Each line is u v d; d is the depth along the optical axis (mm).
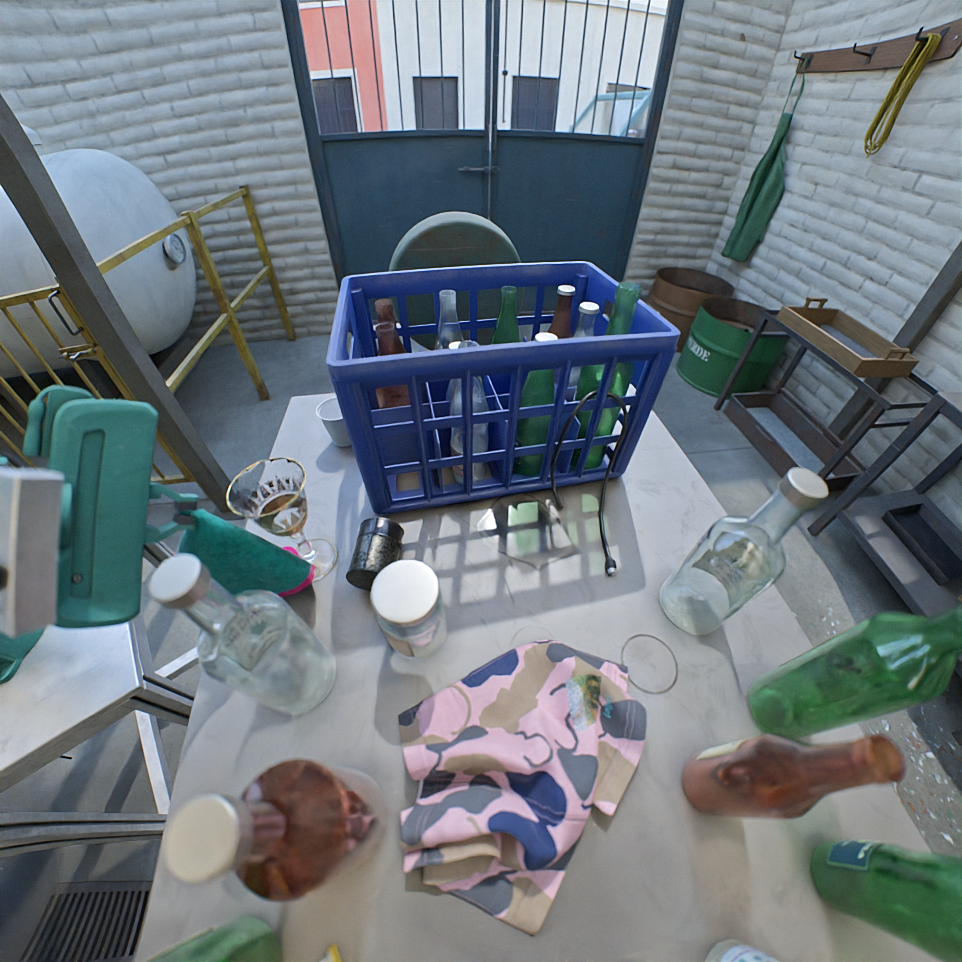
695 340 2227
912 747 936
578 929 263
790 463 1706
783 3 1561
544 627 456
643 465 655
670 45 1738
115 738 977
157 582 224
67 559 255
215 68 1568
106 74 1470
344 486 616
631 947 252
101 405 269
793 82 1652
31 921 682
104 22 1336
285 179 2018
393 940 258
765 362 2022
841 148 1556
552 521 569
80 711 414
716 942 249
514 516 576
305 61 1645
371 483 511
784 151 1843
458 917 270
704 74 1828
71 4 1283
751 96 1913
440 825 290
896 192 1362
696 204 2399
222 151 1851
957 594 1091
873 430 1682
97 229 1323
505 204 2336
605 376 468
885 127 1285
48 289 918
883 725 991
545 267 615
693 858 294
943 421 1347
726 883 277
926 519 1319
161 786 810
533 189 2287
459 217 689
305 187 2068
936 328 1322
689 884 280
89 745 953
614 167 2232
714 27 1650
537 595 486
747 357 1888
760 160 2035
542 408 486
